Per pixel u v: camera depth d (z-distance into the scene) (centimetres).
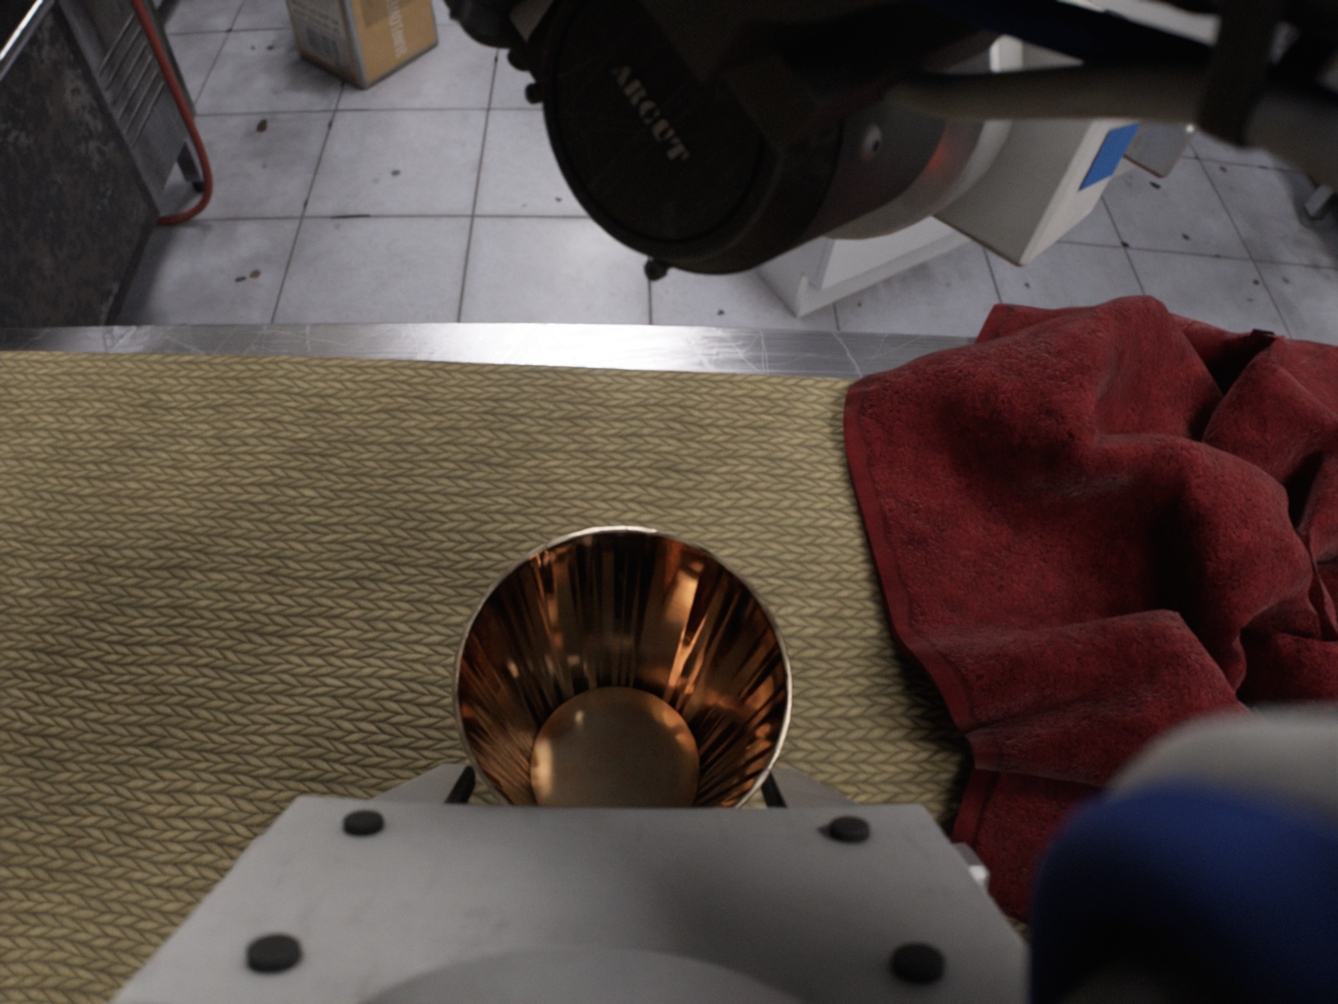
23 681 27.3
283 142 175.4
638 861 11.9
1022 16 8.8
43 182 105.4
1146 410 32.9
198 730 27.0
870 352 36.7
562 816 13.3
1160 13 134.8
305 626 29.1
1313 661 26.0
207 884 24.7
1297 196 188.9
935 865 11.6
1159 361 32.7
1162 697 24.6
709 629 23.3
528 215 167.0
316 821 12.7
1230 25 6.0
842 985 8.9
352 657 28.7
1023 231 17.9
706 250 14.2
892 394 33.3
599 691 28.2
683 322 155.4
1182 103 7.1
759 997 7.5
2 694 27.0
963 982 8.8
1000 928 9.9
